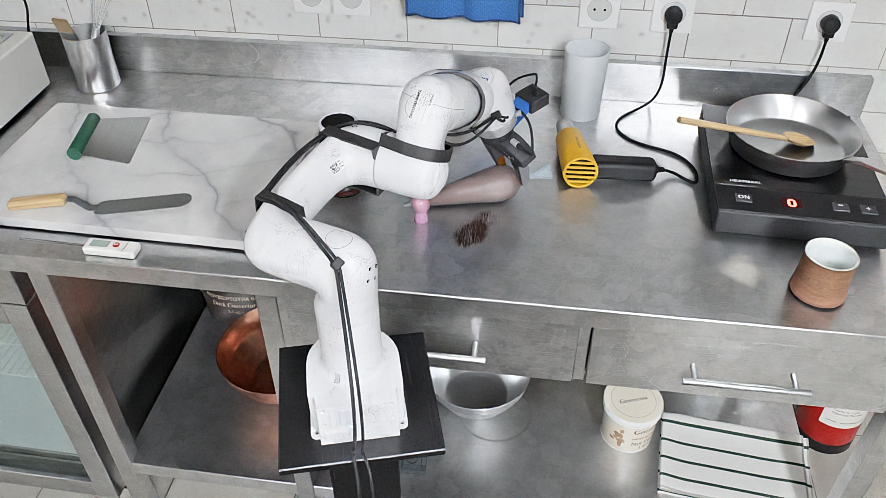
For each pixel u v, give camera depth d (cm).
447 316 129.0
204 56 180.0
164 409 188.9
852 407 129.1
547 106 170.5
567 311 122.7
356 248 89.9
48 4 179.9
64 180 146.0
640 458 177.1
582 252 132.4
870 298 123.1
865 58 160.5
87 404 169.0
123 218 136.8
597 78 158.8
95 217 137.1
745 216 131.6
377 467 111.9
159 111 165.5
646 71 166.8
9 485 201.3
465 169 151.9
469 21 168.0
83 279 163.0
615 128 163.2
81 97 175.5
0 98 162.4
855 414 196.0
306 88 177.7
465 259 131.3
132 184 144.8
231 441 181.6
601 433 182.3
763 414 186.2
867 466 140.8
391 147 102.5
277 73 180.2
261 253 92.7
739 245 133.5
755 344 123.1
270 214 94.1
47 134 158.8
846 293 120.6
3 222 138.3
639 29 163.7
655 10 159.7
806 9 155.9
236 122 161.7
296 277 92.0
